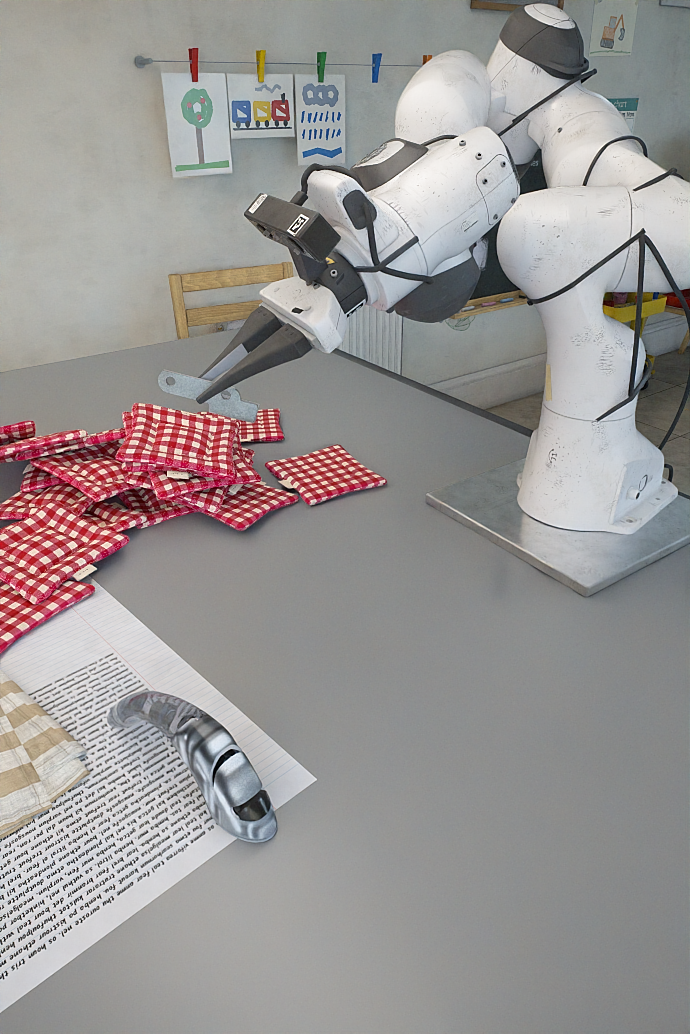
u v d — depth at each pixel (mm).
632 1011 446
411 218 631
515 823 563
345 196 600
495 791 589
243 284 2407
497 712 665
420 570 867
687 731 643
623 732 643
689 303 3744
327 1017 445
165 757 623
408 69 2694
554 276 786
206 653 740
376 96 2662
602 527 909
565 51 905
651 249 756
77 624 783
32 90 2038
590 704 673
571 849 543
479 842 549
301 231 567
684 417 3547
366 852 543
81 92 2109
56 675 714
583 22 3088
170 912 504
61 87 2076
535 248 773
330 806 578
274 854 542
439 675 709
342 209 604
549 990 457
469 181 637
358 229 617
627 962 472
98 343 2424
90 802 584
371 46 2574
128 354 1624
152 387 1434
